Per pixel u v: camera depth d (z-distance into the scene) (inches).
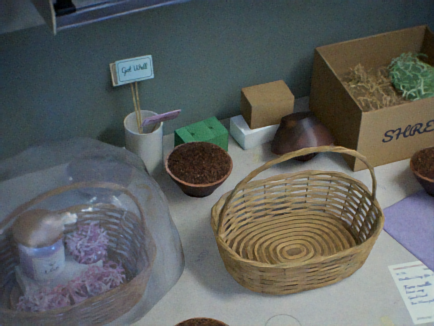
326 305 77.23
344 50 89.09
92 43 79.96
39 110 81.79
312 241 81.14
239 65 87.73
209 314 76.19
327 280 77.59
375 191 78.85
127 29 80.54
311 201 82.64
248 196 80.52
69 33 78.50
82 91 82.42
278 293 77.52
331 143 85.58
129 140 83.02
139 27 80.91
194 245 80.65
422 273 79.71
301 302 77.31
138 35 81.34
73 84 81.62
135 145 82.98
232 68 87.61
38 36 77.50
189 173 81.98
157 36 82.19
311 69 91.60
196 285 77.98
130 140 82.92
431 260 80.53
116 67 81.81
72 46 79.35
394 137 85.90
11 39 76.67
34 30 77.03
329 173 81.27
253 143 88.04
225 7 83.27
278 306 76.97
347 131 86.00
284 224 82.26
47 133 83.55
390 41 90.36
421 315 76.96
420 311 77.21
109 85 83.19
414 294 78.28
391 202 84.69
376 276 79.33
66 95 81.99
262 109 86.27
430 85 88.17
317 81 89.01
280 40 87.94
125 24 80.17
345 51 89.20
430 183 82.83
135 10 72.57
